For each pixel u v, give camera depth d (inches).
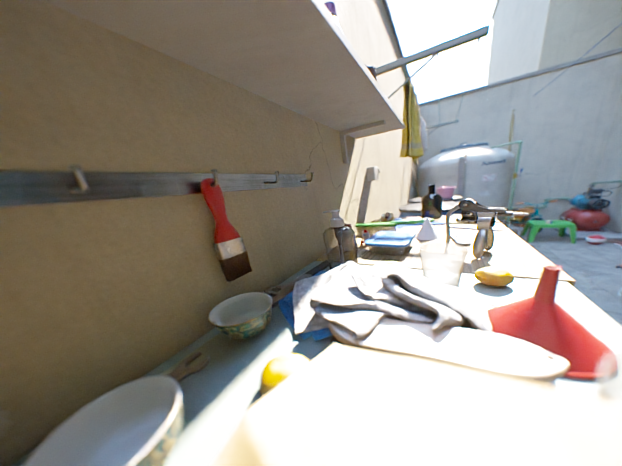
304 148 22.47
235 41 10.61
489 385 3.92
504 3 214.21
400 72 71.39
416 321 9.65
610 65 87.61
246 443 5.57
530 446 2.95
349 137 33.38
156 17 8.78
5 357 7.16
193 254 12.57
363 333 8.85
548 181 110.11
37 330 7.72
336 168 29.52
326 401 5.41
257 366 9.93
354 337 8.97
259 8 8.90
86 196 8.59
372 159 44.96
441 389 4.28
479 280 14.50
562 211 112.29
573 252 75.89
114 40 9.31
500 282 13.63
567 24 121.81
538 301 8.90
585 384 7.51
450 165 94.35
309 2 8.88
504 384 3.80
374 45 43.96
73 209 8.40
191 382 9.45
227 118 14.31
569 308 11.49
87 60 8.62
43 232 7.77
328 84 16.05
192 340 12.66
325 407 5.19
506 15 205.89
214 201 12.53
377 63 46.32
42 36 7.64
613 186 91.76
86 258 8.74
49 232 7.89
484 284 14.88
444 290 11.85
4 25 6.97
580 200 93.46
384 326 9.69
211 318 11.42
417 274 13.56
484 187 92.31
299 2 8.82
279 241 19.35
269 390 7.62
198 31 9.73
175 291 11.76
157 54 10.72
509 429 3.22
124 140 9.69
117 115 9.46
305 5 9.00
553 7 121.67
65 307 8.28
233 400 8.39
